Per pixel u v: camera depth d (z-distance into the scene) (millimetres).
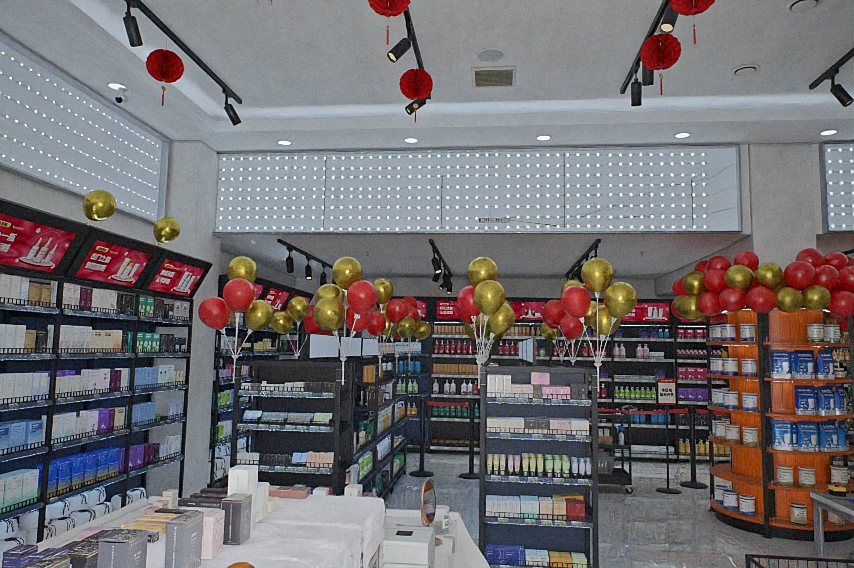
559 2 3952
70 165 4808
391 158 6344
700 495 6861
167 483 5808
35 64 4441
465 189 6224
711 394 6300
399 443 7200
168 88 5023
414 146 6214
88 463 4498
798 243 5777
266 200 6447
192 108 5419
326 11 4112
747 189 5929
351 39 4480
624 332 9472
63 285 4153
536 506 4213
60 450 4706
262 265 8775
